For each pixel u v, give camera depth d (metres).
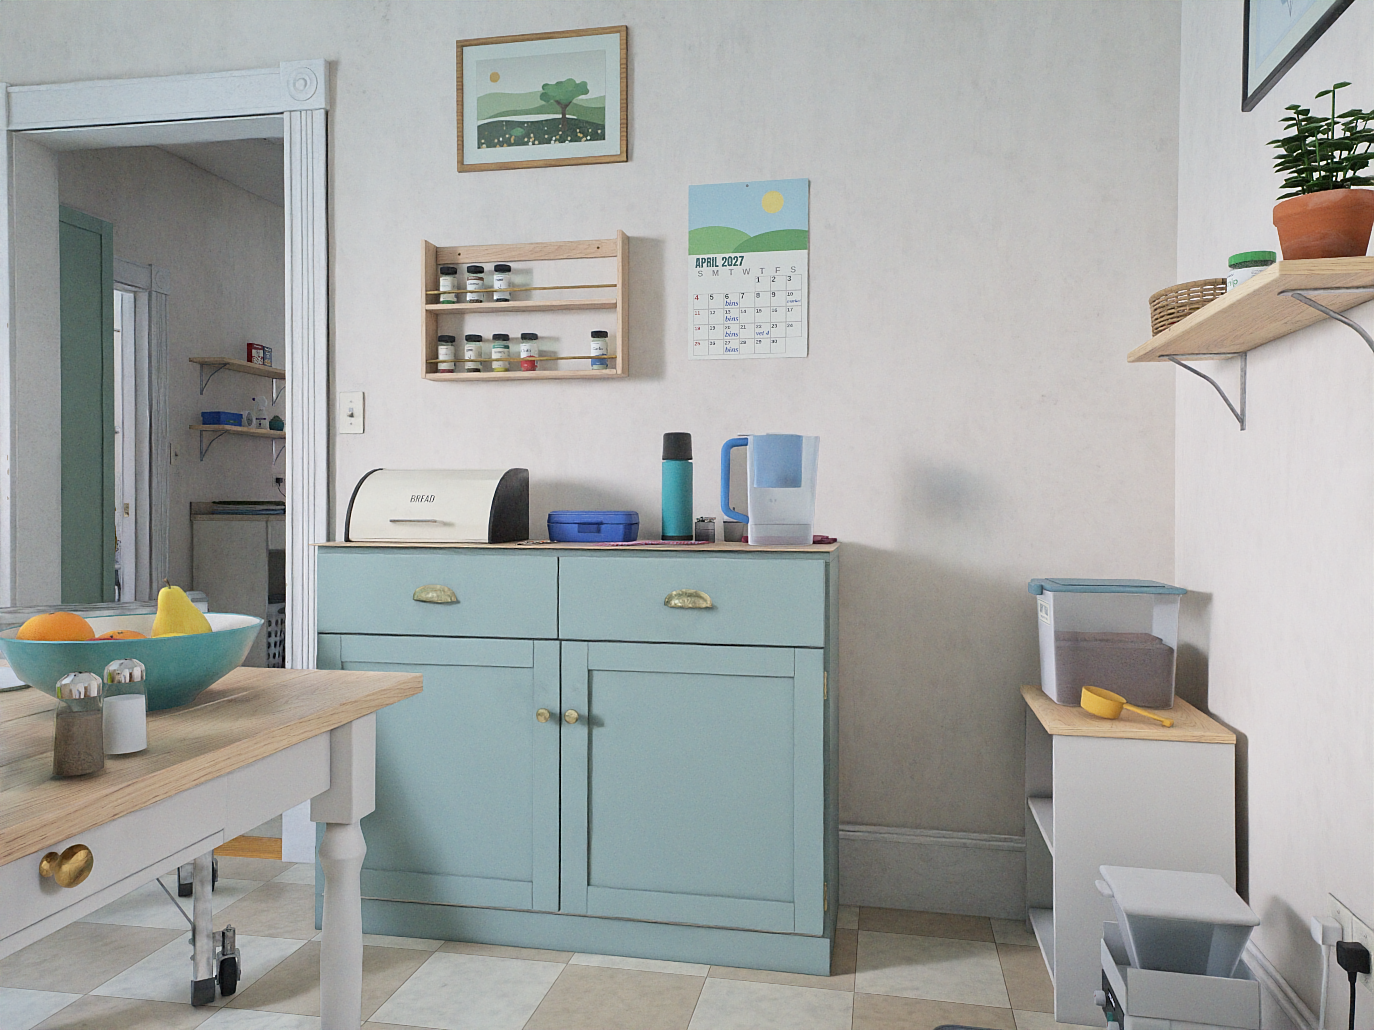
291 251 2.797
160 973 2.159
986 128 2.450
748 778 2.148
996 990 2.080
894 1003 2.022
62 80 2.957
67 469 3.926
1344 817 1.508
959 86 2.462
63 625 1.145
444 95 2.726
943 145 2.470
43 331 3.082
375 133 2.766
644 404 2.621
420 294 2.743
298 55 2.810
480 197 2.708
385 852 2.314
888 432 2.498
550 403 2.672
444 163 2.727
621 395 2.633
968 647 2.463
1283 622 1.730
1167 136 2.371
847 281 2.517
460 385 2.722
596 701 2.213
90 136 2.998
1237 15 1.988
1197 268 2.213
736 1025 1.935
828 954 2.129
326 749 1.292
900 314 2.492
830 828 2.142
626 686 2.200
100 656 1.068
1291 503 1.696
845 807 2.524
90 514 4.037
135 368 5.223
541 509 2.678
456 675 2.278
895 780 2.499
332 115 2.791
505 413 2.697
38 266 3.066
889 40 2.495
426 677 2.292
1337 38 1.549
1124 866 1.931
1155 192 2.376
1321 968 1.595
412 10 2.743
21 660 1.082
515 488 2.500
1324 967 1.518
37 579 3.062
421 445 2.745
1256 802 1.859
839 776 2.526
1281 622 1.738
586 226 2.650
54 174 3.133
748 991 2.066
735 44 2.570
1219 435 2.059
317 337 2.786
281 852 2.863
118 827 0.941
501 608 2.249
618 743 2.204
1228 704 2.005
